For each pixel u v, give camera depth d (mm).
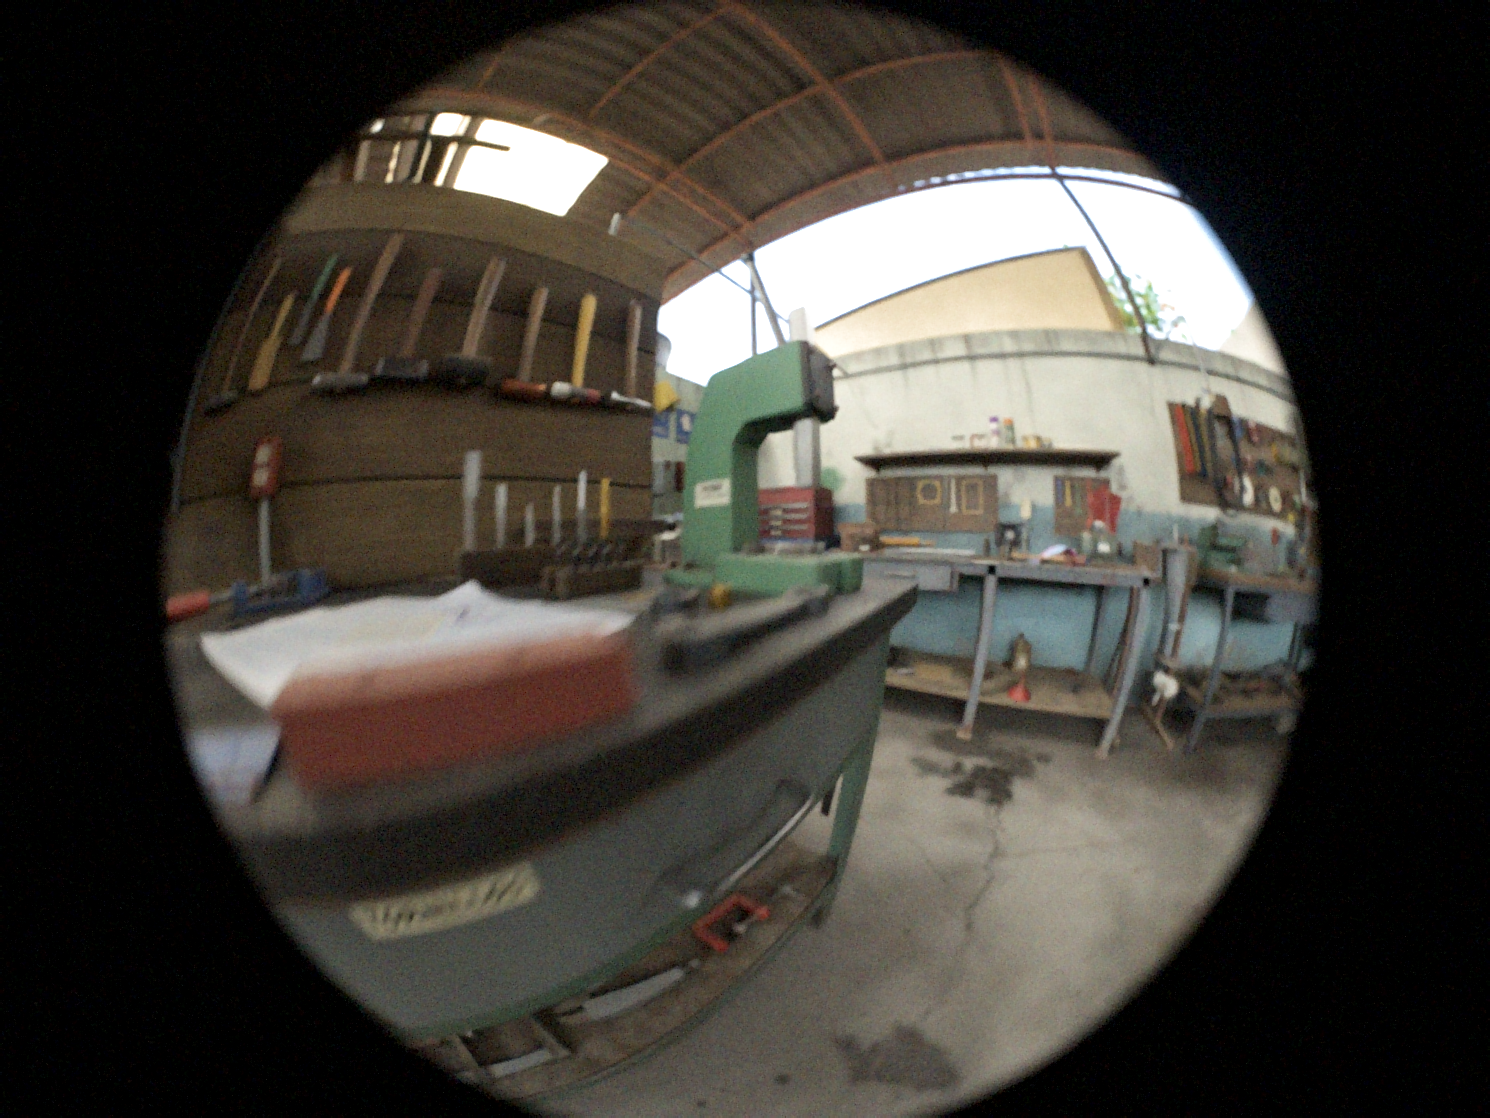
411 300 333
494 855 66
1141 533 1028
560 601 348
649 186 1814
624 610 308
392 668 73
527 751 91
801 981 375
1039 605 1521
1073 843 502
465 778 70
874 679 440
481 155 752
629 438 827
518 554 450
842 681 342
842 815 549
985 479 1671
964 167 1128
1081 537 1131
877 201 1605
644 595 385
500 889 84
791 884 500
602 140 1036
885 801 999
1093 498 1205
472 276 419
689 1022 263
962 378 1668
